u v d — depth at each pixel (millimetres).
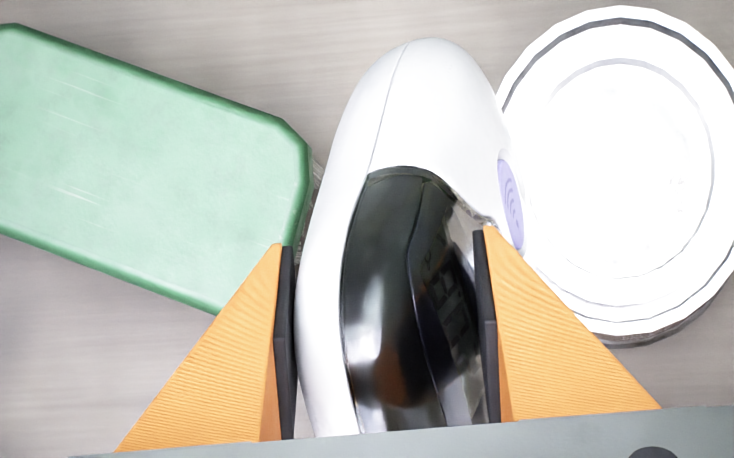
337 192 287
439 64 314
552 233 474
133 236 499
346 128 307
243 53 540
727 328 506
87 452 532
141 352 533
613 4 523
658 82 475
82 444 533
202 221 496
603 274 471
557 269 469
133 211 499
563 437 197
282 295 270
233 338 256
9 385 539
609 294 466
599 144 474
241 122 498
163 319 533
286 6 539
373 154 292
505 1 528
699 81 469
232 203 495
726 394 504
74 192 503
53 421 535
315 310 266
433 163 290
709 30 517
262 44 539
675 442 194
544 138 478
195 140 499
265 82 537
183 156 499
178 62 543
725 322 506
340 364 262
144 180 500
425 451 197
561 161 475
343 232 273
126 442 231
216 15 543
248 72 539
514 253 275
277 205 493
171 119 501
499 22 528
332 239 273
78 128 505
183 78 542
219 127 498
